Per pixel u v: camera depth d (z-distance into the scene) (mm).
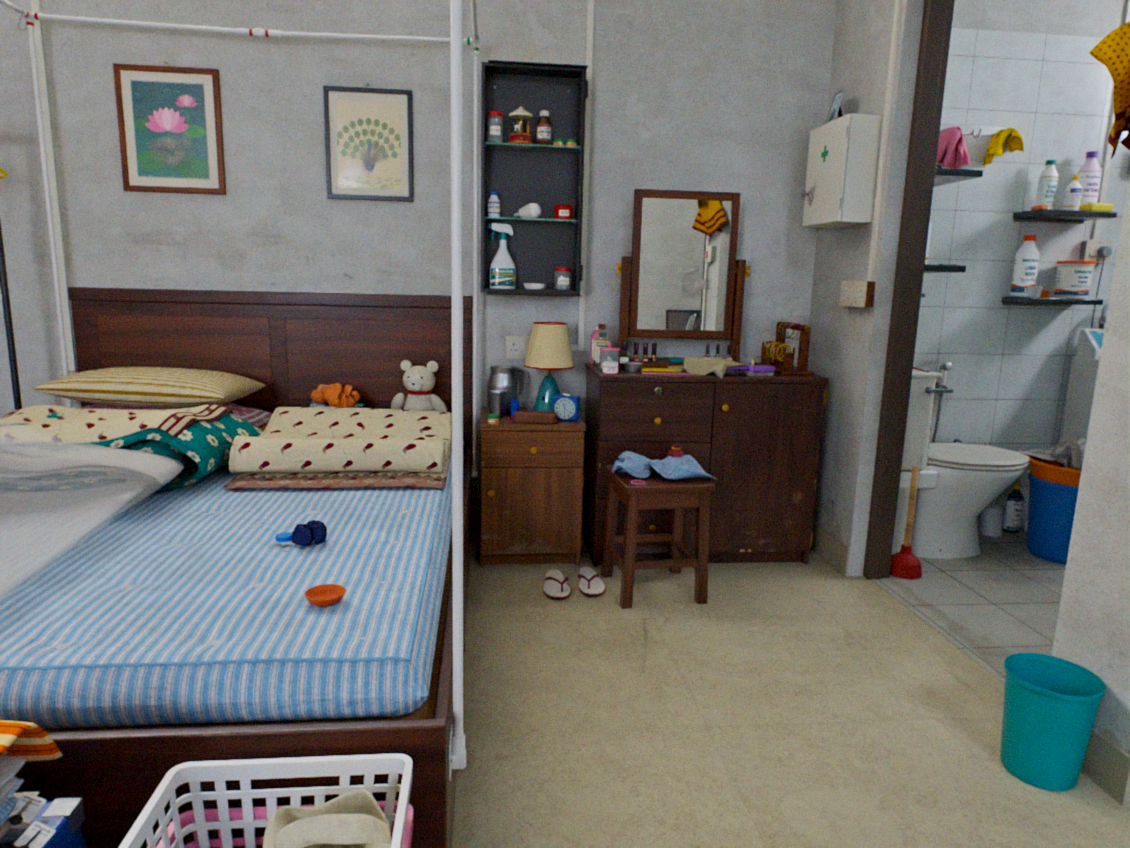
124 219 2809
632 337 3091
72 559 1552
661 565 2494
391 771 1070
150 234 2828
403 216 2908
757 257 3080
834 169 2654
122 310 2824
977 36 2991
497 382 2906
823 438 3017
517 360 3061
